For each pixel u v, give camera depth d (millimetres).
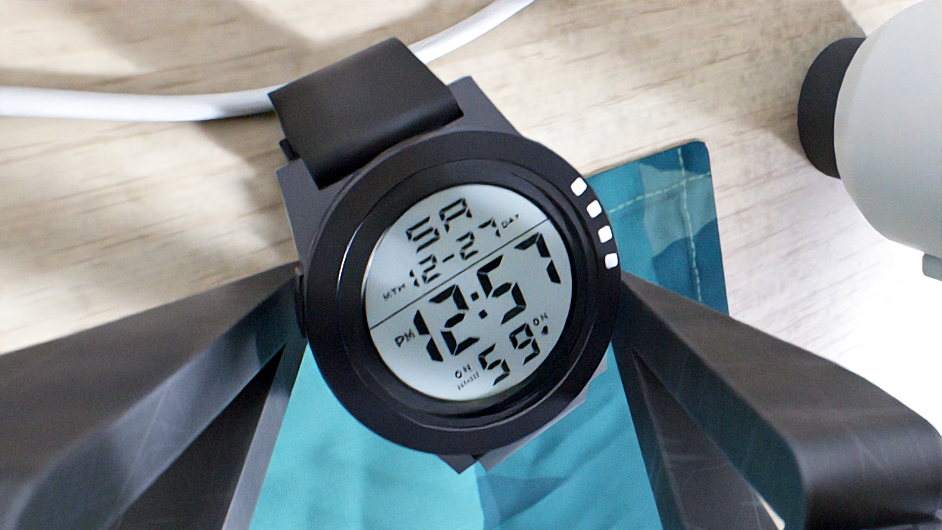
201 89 124
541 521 200
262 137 133
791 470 80
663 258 206
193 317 86
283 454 149
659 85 192
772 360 103
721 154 212
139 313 83
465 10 154
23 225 112
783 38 216
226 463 92
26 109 106
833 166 228
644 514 226
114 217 120
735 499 116
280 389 106
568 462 202
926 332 305
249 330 91
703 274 218
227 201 132
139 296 125
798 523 79
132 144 119
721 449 96
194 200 128
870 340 281
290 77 134
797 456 79
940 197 178
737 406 92
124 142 118
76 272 118
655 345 118
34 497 52
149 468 67
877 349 285
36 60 108
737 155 216
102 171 117
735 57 206
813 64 225
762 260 233
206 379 79
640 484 222
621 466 215
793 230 239
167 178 124
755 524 114
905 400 308
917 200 185
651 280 206
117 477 62
